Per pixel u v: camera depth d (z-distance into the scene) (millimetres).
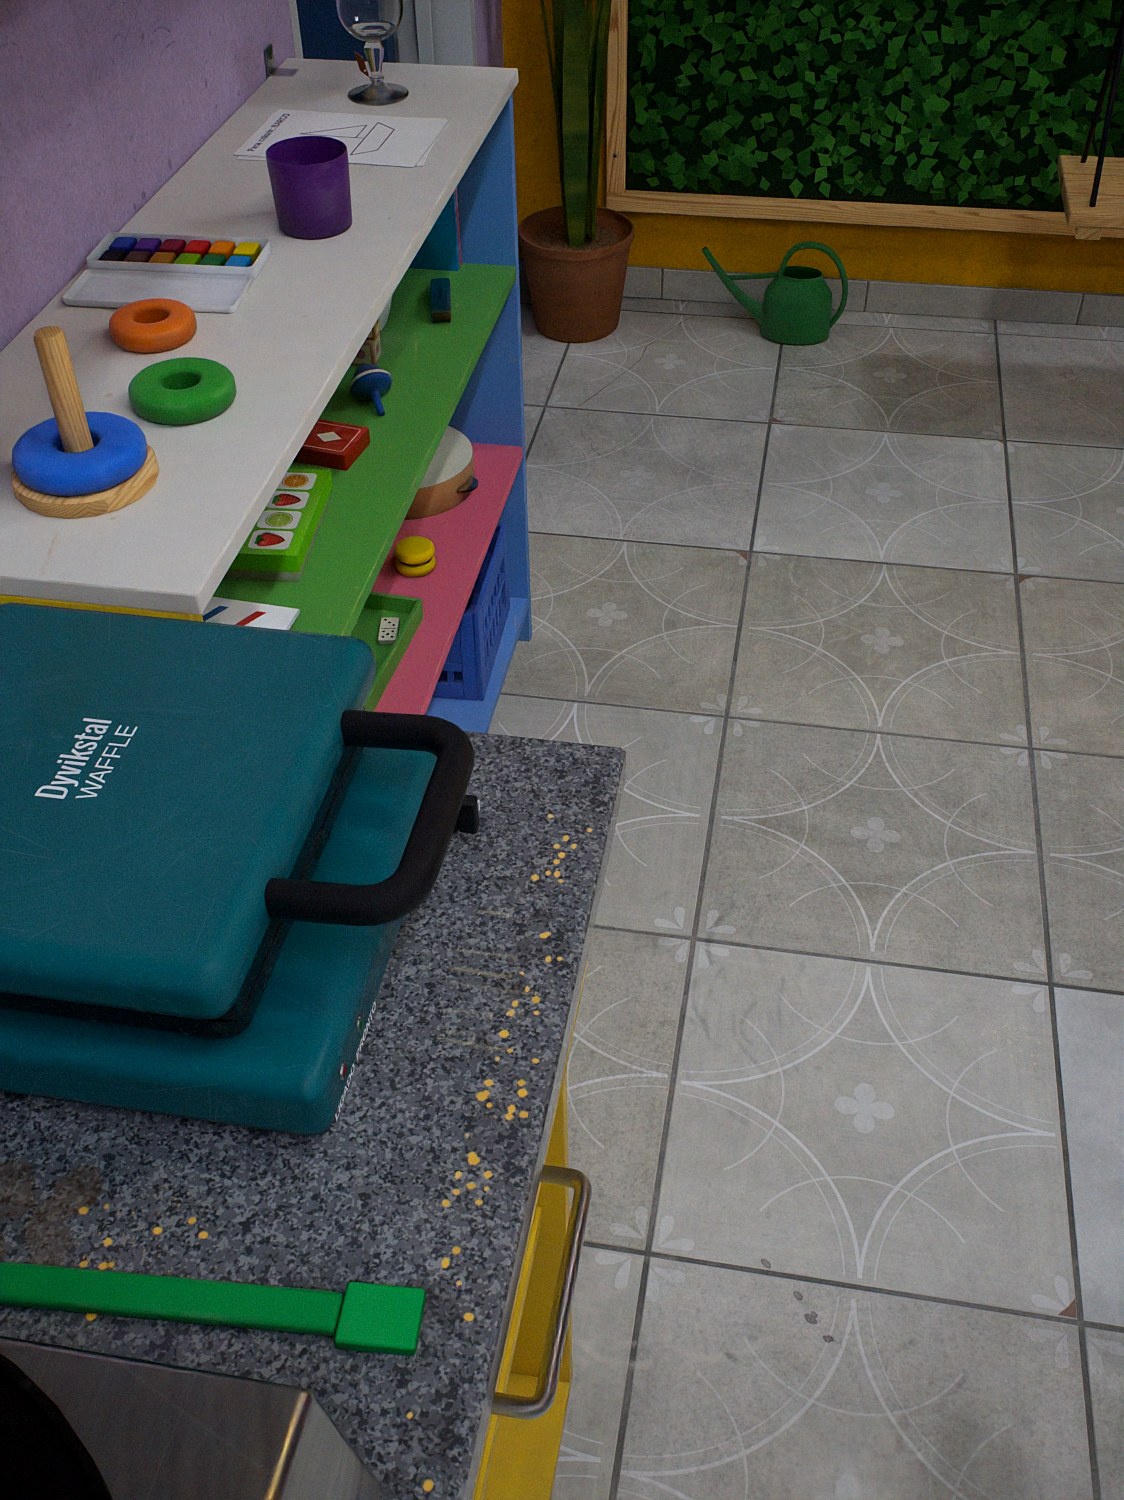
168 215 1534
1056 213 3113
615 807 882
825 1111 1767
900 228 3211
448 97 1789
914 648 2430
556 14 2874
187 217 1529
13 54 1293
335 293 1391
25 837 683
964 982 1909
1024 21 2886
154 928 641
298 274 1423
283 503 1519
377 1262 656
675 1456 1472
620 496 2787
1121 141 3005
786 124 3097
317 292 1393
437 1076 729
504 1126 707
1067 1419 1494
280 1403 520
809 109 3069
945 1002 1886
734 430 2965
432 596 1929
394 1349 620
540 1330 1361
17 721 745
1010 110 3001
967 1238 1642
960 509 2734
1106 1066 1811
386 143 1674
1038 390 3062
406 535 2036
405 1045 744
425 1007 761
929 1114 1762
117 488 1114
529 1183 687
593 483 2823
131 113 1517
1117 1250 1631
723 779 2201
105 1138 706
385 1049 742
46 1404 496
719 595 2548
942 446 2902
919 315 3326
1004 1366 1534
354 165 1630
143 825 688
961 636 2452
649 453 2903
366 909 657
